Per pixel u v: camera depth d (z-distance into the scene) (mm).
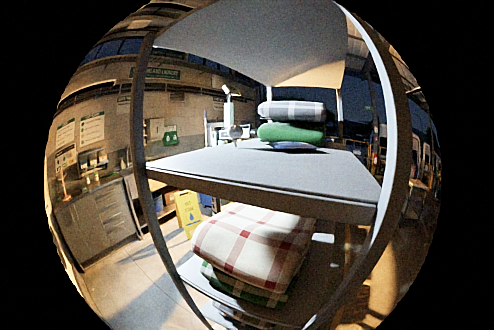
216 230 407
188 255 1629
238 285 380
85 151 1244
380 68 70
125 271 1147
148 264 1373
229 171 260
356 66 3434
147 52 235
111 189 1361
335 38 212
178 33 233
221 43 344
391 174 98
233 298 377
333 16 105
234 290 375
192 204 1984
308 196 171
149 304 848
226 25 237
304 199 173
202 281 439
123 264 1240
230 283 389
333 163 308
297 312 300
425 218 1105
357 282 132
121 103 1643
